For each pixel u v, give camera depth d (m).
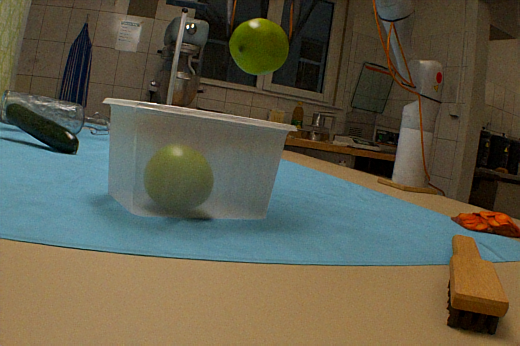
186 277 0.271
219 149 0.419
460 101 2.643
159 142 0.384
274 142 0.452
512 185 3.508
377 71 3.208
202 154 0.411
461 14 2.642
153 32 2.896
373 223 0.550
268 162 0.454
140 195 0.390
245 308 0.238
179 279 0.265
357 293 0.287
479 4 2.469
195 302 0.235
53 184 0.462
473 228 0.595
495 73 4.029
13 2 1.329
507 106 4.153
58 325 0.174
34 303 0.188
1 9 1.202
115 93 2.878
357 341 0.213
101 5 2.740
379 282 0.317
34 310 0.181
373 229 0.511
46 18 2.621
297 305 0.254
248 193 0.451
